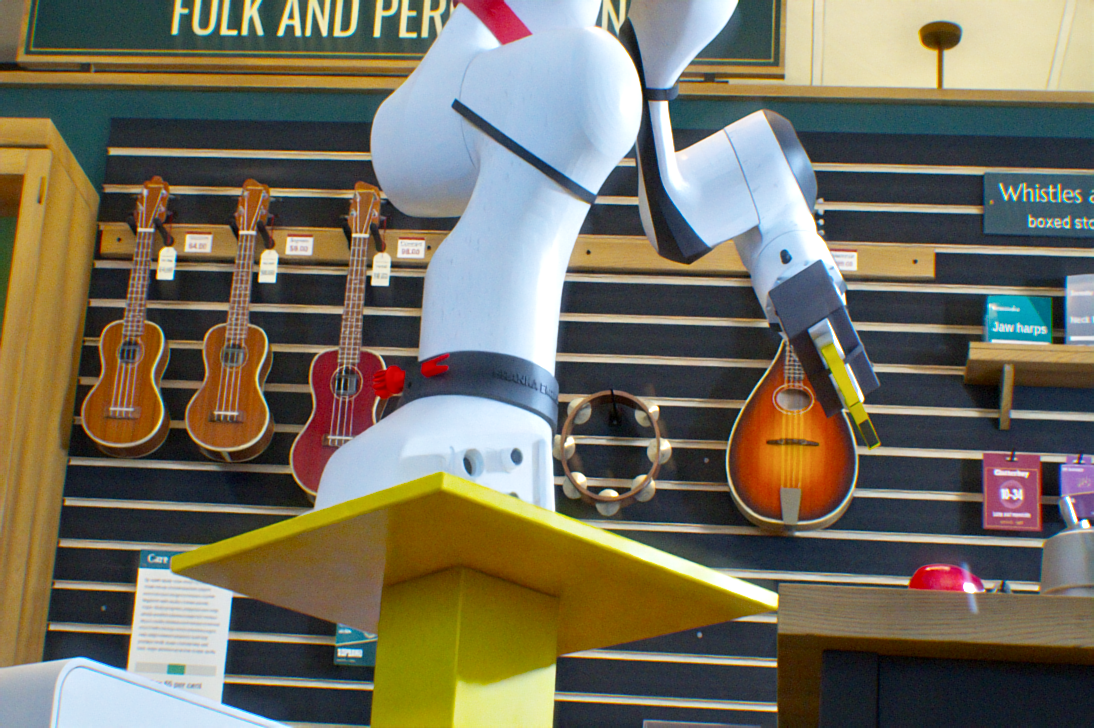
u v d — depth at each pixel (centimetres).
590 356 446.9
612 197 455.3
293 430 449.2
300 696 431.0
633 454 438.2
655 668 424.9
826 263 228.0
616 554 156.9
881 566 425.9
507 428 166.2
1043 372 426.0
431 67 181.0
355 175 463.2
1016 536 424.8
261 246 458.3
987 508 421.8
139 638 437.7
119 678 279.8
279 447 446.9
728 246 446.8
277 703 431.1
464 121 175.8
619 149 173.3
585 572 161.6
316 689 431.1
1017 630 187.2
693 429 438.4
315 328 453.8
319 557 163.5
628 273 449.8
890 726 191.0
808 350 220.7
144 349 445.6
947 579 197.0
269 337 454.4
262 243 458.5
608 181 456.4
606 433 440.2
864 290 443.1
